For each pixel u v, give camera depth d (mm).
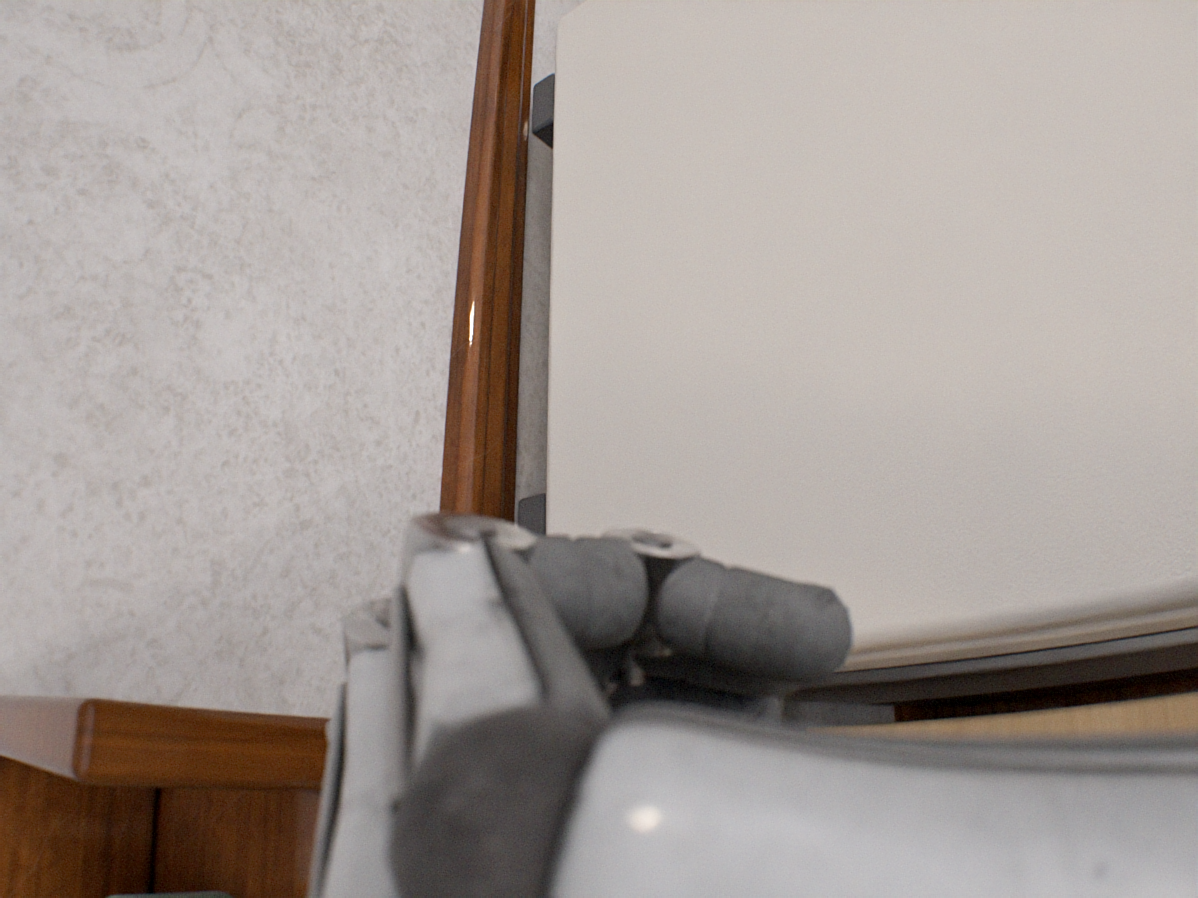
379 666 92
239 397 414
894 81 395
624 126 534
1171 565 255
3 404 314
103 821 269
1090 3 327
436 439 523
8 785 246
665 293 463
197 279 408
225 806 253
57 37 361
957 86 368
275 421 429
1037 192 327
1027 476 301
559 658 55
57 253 347
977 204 346
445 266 570
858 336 370
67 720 159
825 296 389
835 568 346
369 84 549
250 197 447
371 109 545
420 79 597
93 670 320
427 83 602
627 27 568
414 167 568
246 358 423
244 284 432
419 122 584
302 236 472
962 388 329
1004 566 297
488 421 546
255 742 184
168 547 363
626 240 499
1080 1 331
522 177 661
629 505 436
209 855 253
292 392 442
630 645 98
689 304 448
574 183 553
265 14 483
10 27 340
